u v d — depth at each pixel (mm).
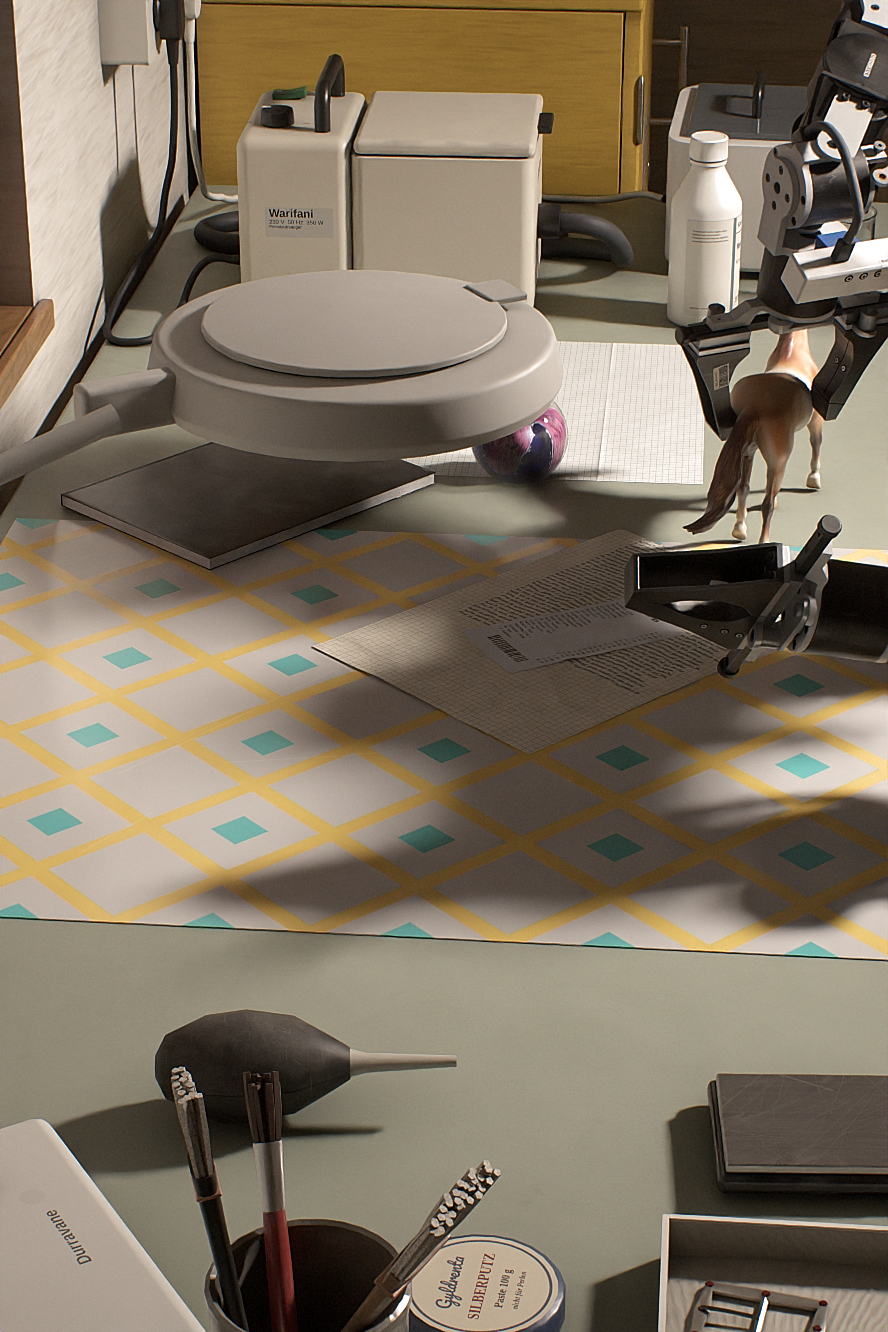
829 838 1656
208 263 2507
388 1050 1459
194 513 2069
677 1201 1344
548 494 2129
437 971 1527
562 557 2020
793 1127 1364
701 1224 1292
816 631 1595
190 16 2547
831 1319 1260
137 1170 1366
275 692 1828
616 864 1629
